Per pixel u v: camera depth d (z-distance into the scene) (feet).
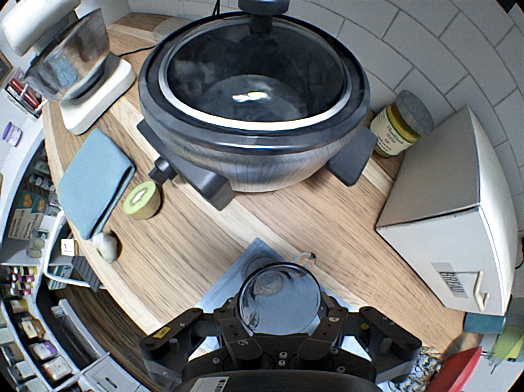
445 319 0.710
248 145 0.356
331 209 0.863
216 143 0.353
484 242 0.276
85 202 0.675
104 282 0.639
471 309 0.447
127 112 0.908
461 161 0.421
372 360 0.166
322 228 0.834
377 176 0.946
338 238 0.828
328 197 0.878
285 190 0.866
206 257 0.751
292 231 0.818
